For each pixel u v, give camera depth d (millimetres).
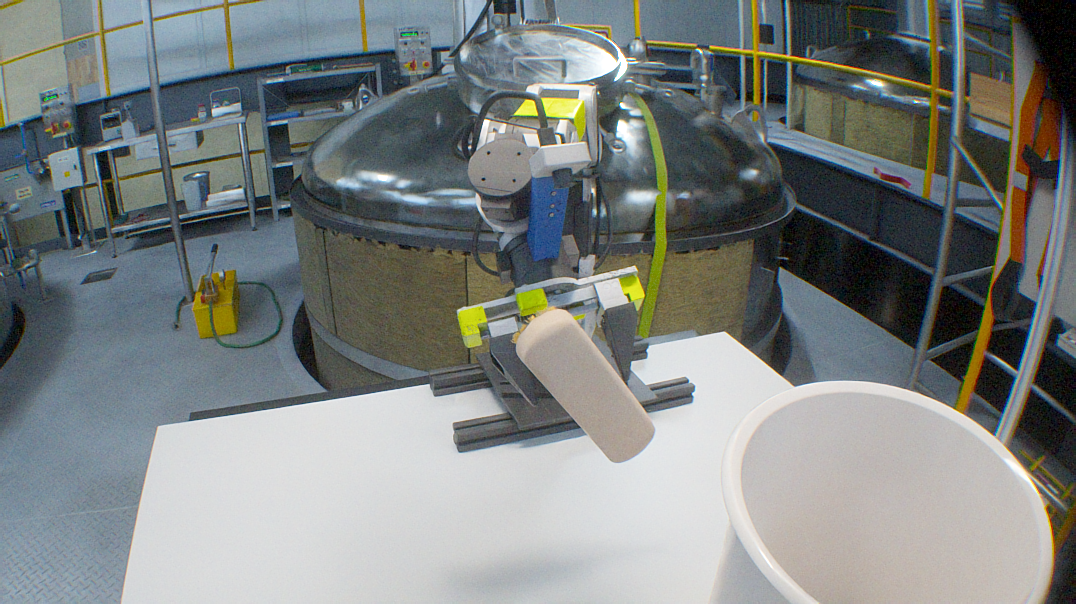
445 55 4657
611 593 581
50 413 2354
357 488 765
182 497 760
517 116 614
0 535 1667
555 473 762
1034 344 374
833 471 432
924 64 2696
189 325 3045
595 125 711
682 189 1748
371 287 2084
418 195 1894
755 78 3070
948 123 2521
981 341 1181
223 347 2794
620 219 1747
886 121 2874
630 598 571
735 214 1831
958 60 1132
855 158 2808
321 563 653
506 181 486
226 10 4246
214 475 800
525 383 506
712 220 1799
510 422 816
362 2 4471
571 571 616
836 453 426
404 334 2078
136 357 2769
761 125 2238
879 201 2417
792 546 467
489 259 1820
